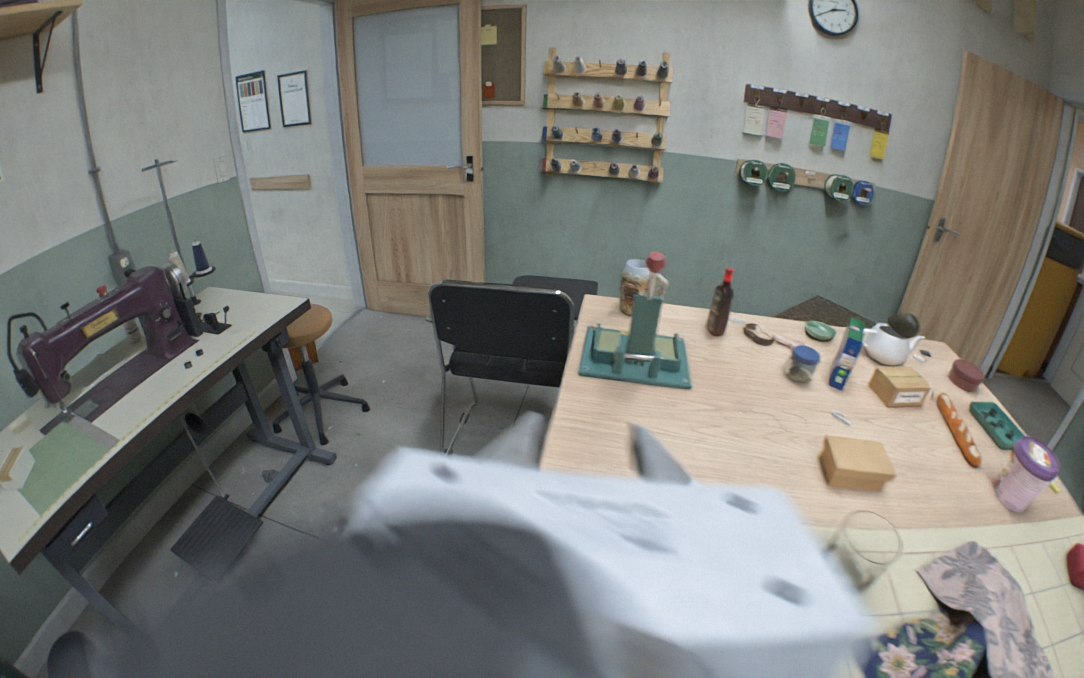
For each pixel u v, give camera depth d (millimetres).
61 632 800
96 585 1011
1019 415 1890
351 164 2465
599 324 1014
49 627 757
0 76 554
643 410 810
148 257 1288
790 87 1879
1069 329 1975
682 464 687
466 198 2446
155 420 855
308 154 2649
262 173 2791
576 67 2004
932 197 1908
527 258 2705
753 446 718
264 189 2854
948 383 862
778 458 688
